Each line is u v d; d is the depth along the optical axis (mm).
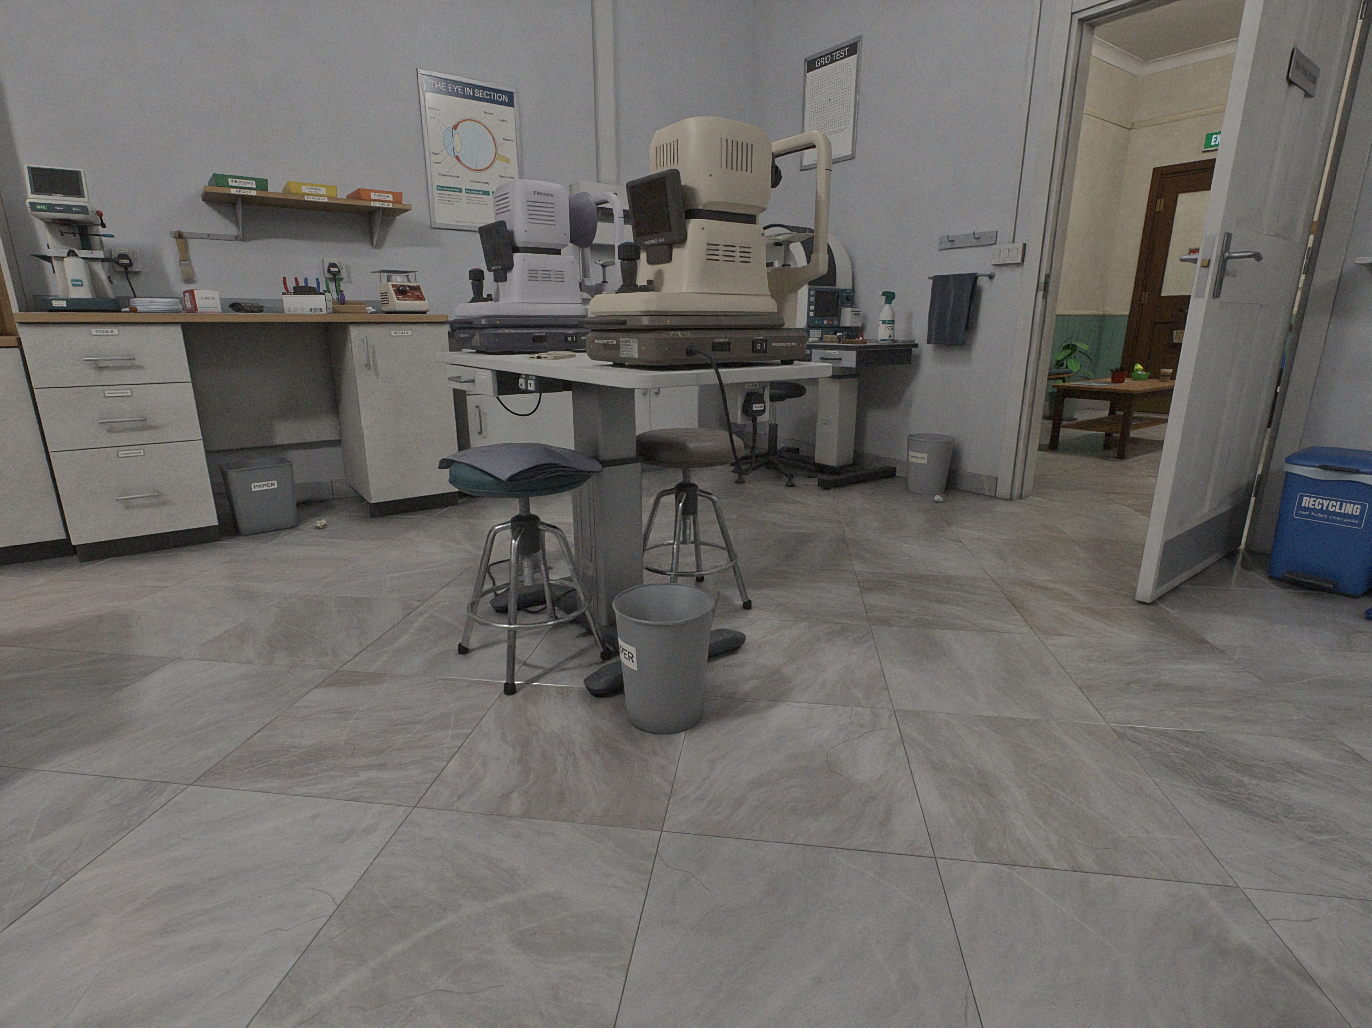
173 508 2606
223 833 1190
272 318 2644
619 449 1788
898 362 3560
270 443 3189
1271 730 1485
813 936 989
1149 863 1121
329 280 3232
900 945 974
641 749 1422
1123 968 939
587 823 1213
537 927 1004
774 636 1931
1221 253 1886
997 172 3212
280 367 3148
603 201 2097
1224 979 923
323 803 1263
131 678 1707
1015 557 2575
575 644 1885
